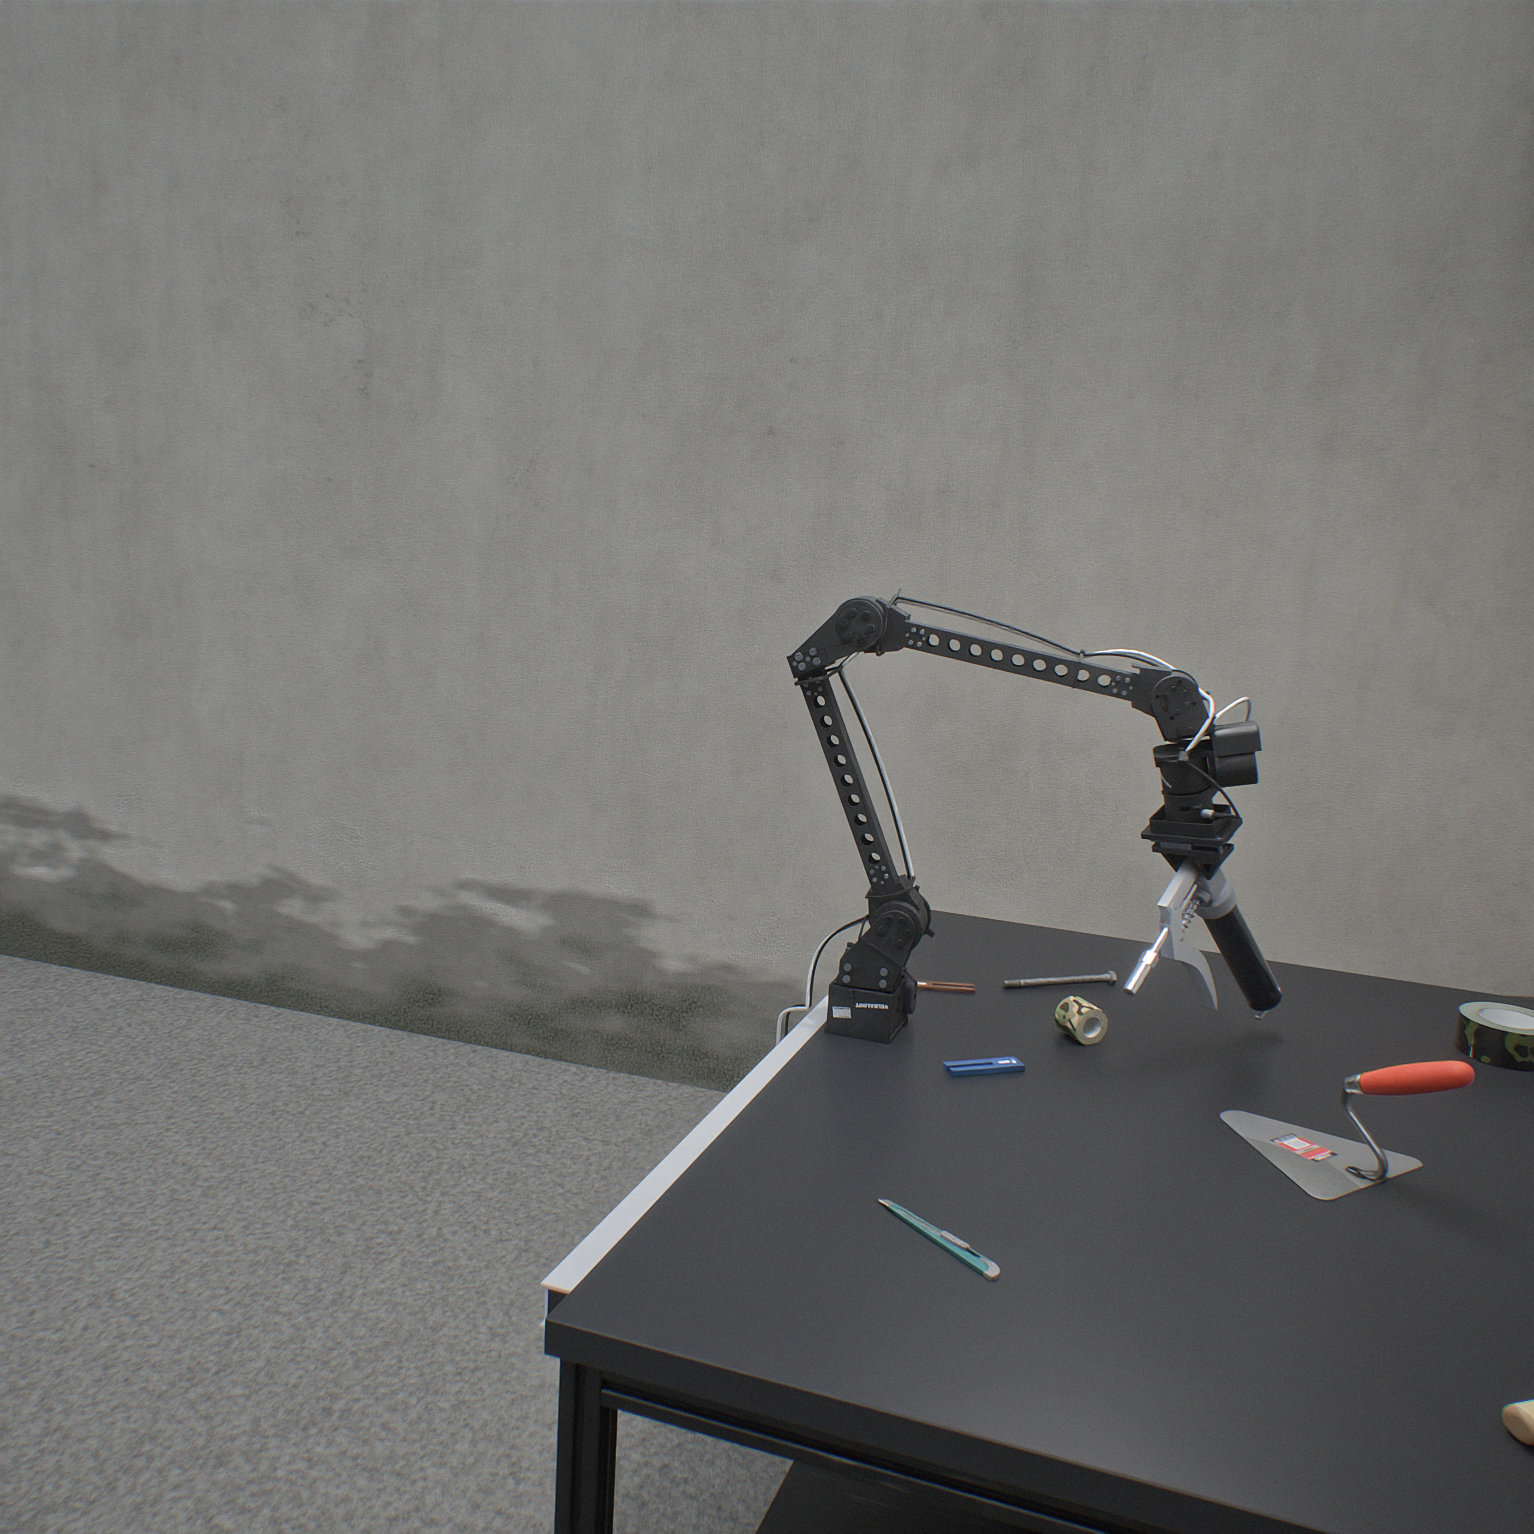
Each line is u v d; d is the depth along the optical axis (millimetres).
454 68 3311
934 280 3039
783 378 3176
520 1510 2014
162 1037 3637
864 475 3152
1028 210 2957
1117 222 2905
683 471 3284
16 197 3757
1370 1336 1212
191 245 3609
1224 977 2178
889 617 1762
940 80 2973
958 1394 1098
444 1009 3721
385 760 3661
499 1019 3672
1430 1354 1190
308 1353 2350
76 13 3612
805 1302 1213
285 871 3815
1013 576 3082
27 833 4082
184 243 3615
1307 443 2856
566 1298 1199
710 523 3283
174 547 3768
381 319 3471
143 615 3834
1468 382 2749
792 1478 1768
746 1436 1130
